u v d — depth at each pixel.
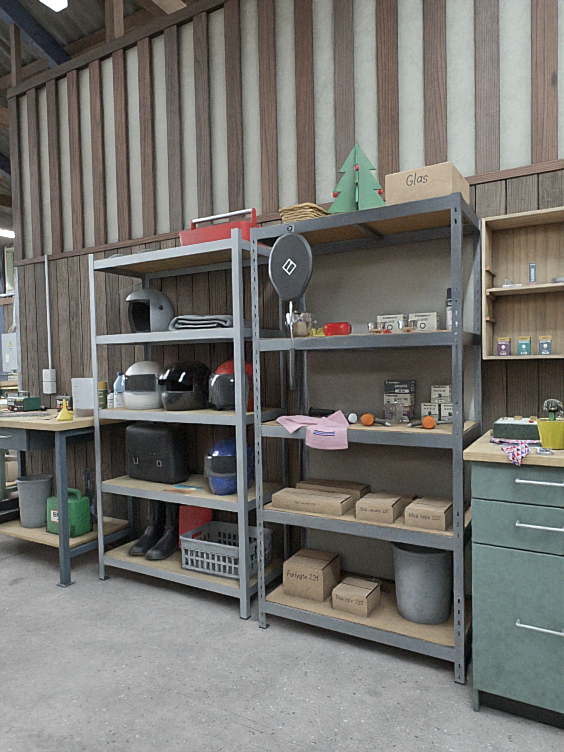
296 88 2.650
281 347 2.223
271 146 2.736
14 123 3.801
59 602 2.629
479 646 1.719
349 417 2.225
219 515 3.008
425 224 2.242
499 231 2.193
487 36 2.194
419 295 2.369
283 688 1.901
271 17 2.703
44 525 3.246
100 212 3.395
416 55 2.374
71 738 1.667
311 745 1.616
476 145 2.234
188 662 2.078
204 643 2.217
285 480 2.729
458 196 1.835
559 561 1.590
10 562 3.181
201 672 2.009
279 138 2.746
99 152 3.375
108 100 3.359
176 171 3.064
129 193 3.302
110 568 3.056
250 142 2.837
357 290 2.517
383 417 2.373
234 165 2.857
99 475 2.868
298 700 1.832
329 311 2.595
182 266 2.991
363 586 2.244
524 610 1.646
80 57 3.419
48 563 3.153
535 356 1.970
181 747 1.619
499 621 1.685
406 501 2.292
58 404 3.447
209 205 2.954
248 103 2.832
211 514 2.932
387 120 2.422
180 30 3.043
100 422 2.994
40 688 1.930
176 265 2.957
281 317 2.694
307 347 2.161
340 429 2.100
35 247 3.742
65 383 3.634
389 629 2.053
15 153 3.810
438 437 1.908
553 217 2.008
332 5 2.566
